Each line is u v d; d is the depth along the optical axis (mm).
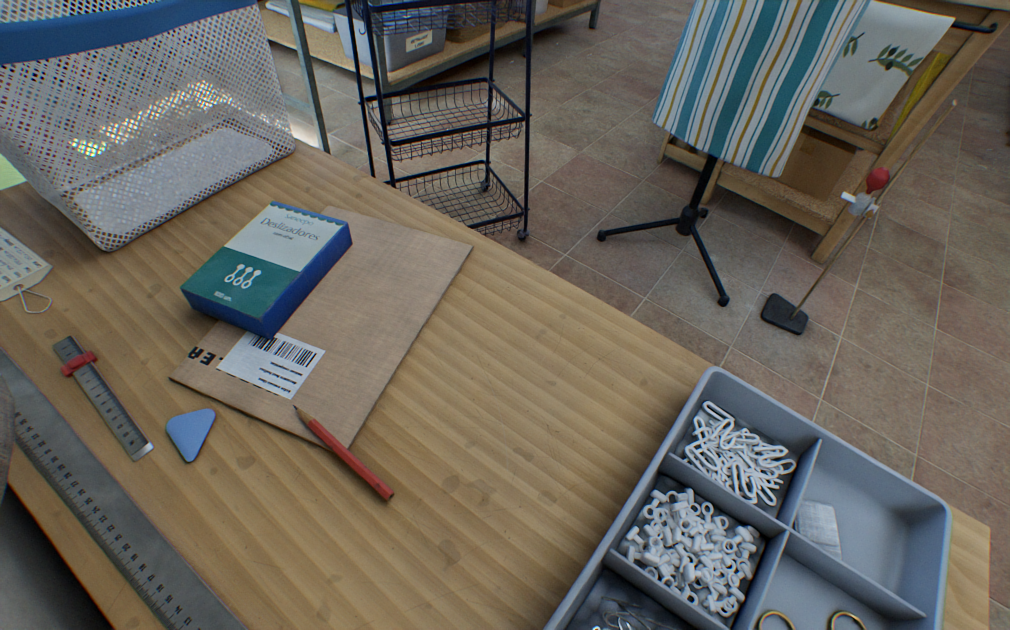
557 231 1711
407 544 308
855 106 1297
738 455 353
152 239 463
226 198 508
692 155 1931
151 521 301
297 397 362
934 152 2407
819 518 326
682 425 347
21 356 369
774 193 1681
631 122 2257
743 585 295
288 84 2308
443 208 1748
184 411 351
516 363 401
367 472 325
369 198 519
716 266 1667
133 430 337
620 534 317
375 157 1930
